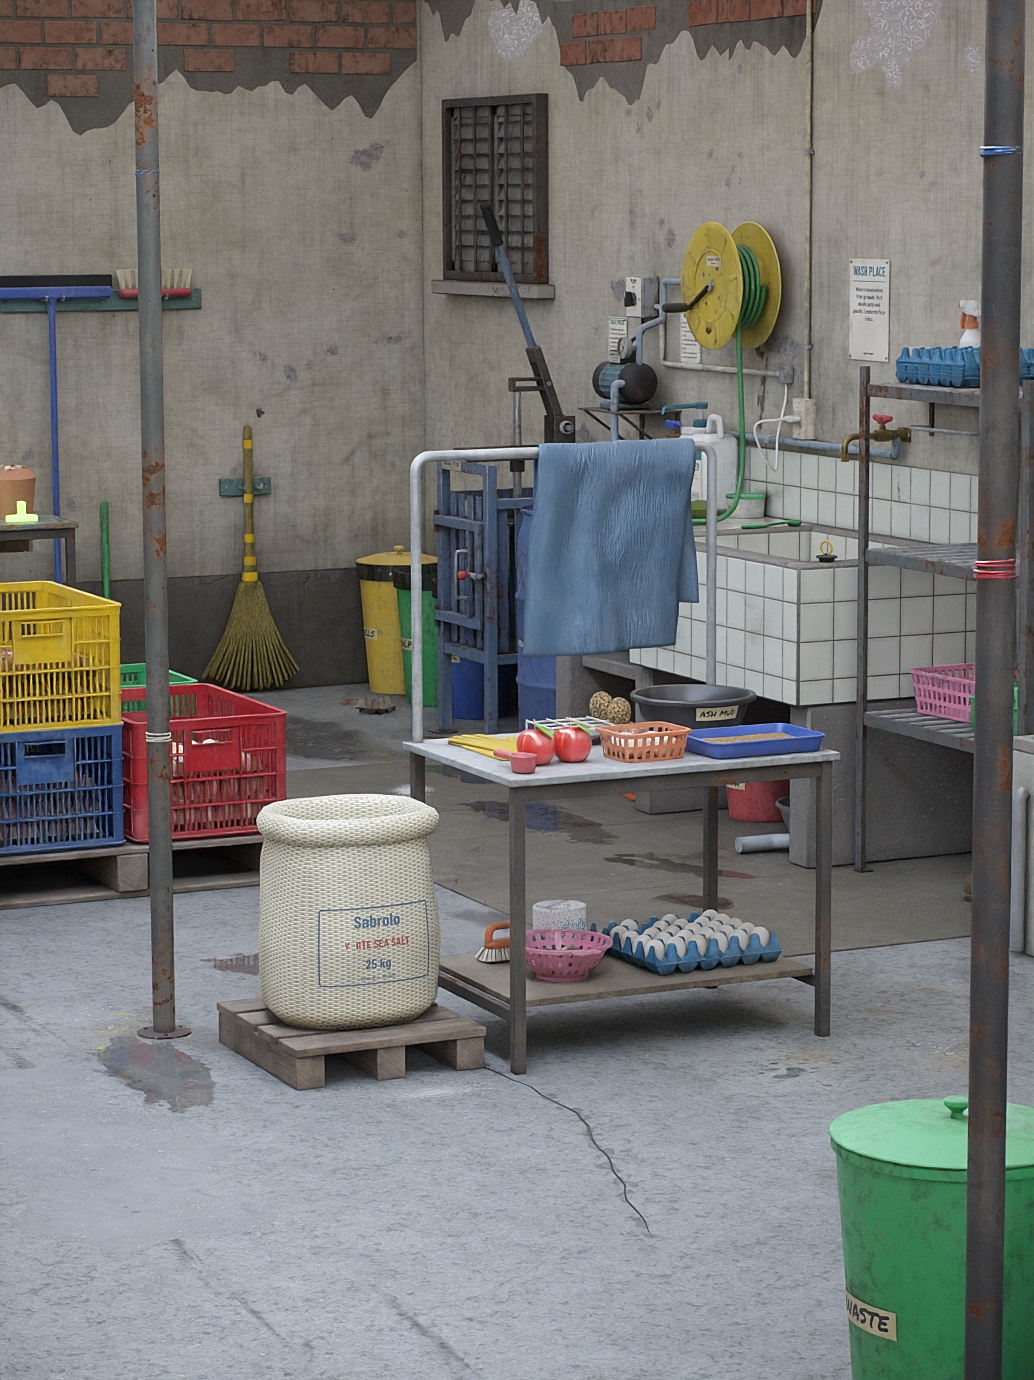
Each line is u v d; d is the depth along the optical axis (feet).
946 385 27.860
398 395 40.393
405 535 40.660
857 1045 23.253
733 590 29.840
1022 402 26.429
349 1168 20.363
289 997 22.523
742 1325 17.501
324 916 22.371
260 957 22.784
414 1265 18.509
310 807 23.112
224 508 39.644
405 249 40.196
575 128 36.486
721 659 30.119
